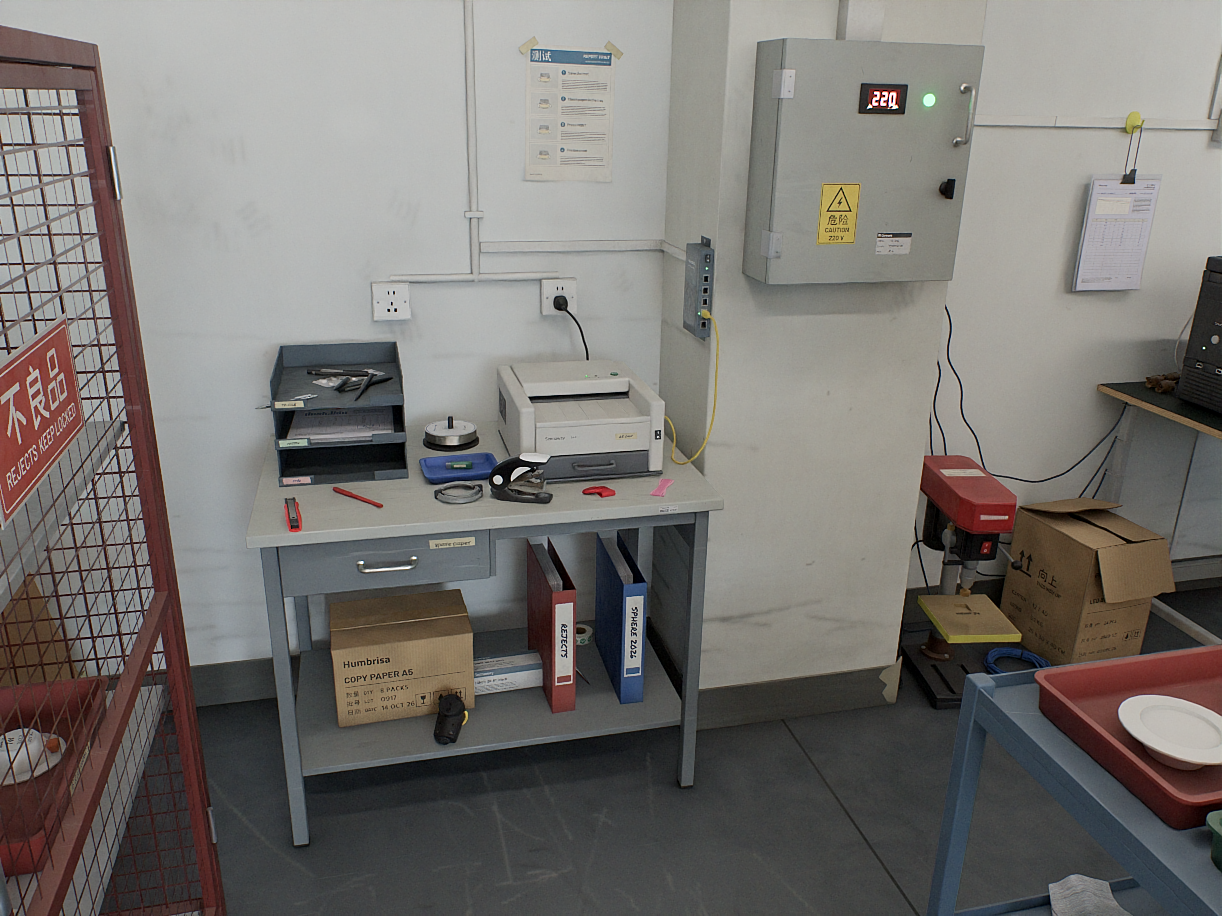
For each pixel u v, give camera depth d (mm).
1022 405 2849
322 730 2164
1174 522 3152
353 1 2072
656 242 2399
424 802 2200
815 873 2022
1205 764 1016
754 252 2014
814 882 1998
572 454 2029
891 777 2316
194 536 2377
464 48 2156
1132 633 2763
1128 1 2505
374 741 2132
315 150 2152
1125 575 2621
